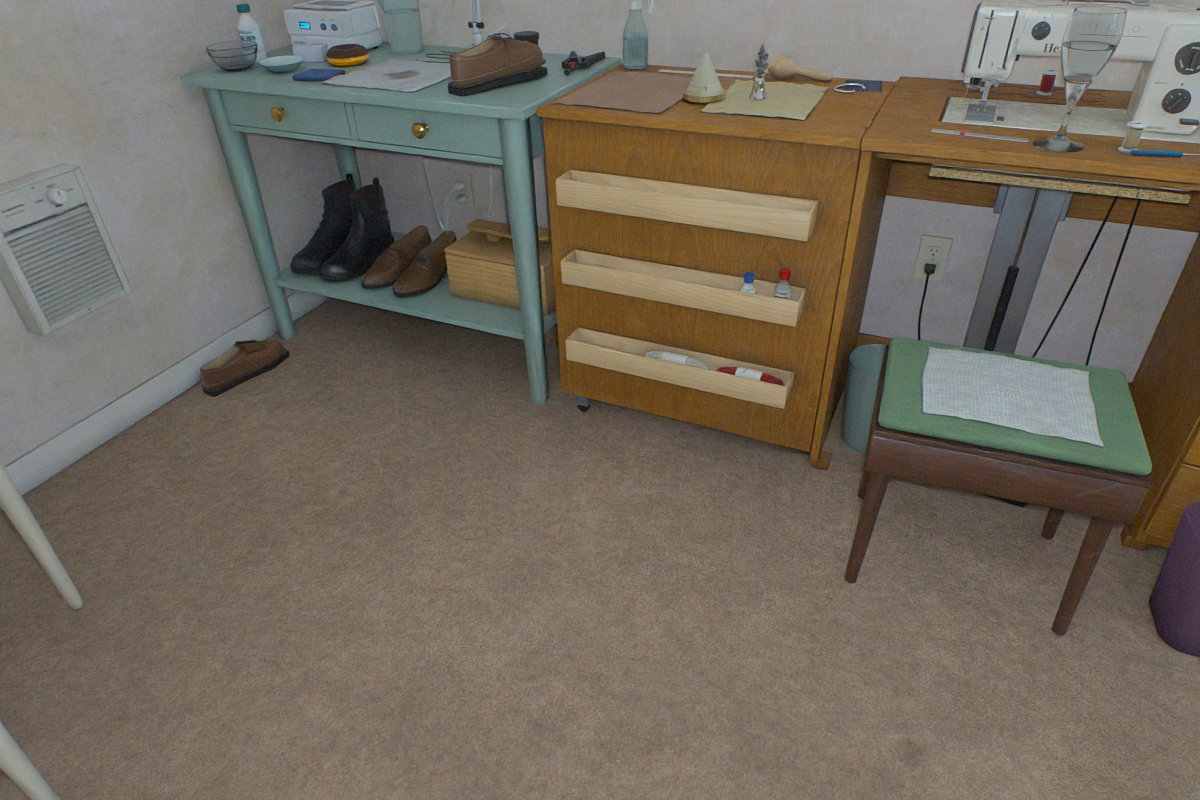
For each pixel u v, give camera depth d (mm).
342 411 2026
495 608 1476
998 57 1339
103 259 1785
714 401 1787
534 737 1257
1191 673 1315
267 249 2176
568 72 1766
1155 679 1308
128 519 1712
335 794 1190
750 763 1210
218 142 2059
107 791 1205
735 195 1488
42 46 1626
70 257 1716
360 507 1720
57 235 1687
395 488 1769
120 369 1951
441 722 1284
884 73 1696
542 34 1983
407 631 1438
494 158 1680
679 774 1199
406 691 1334
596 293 1764
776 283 1554
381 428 1959
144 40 1819
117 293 1834
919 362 1380
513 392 2073
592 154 1579
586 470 1800
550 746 1243
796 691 1310
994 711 1269
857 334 1990
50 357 1786
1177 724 1240
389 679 1355
